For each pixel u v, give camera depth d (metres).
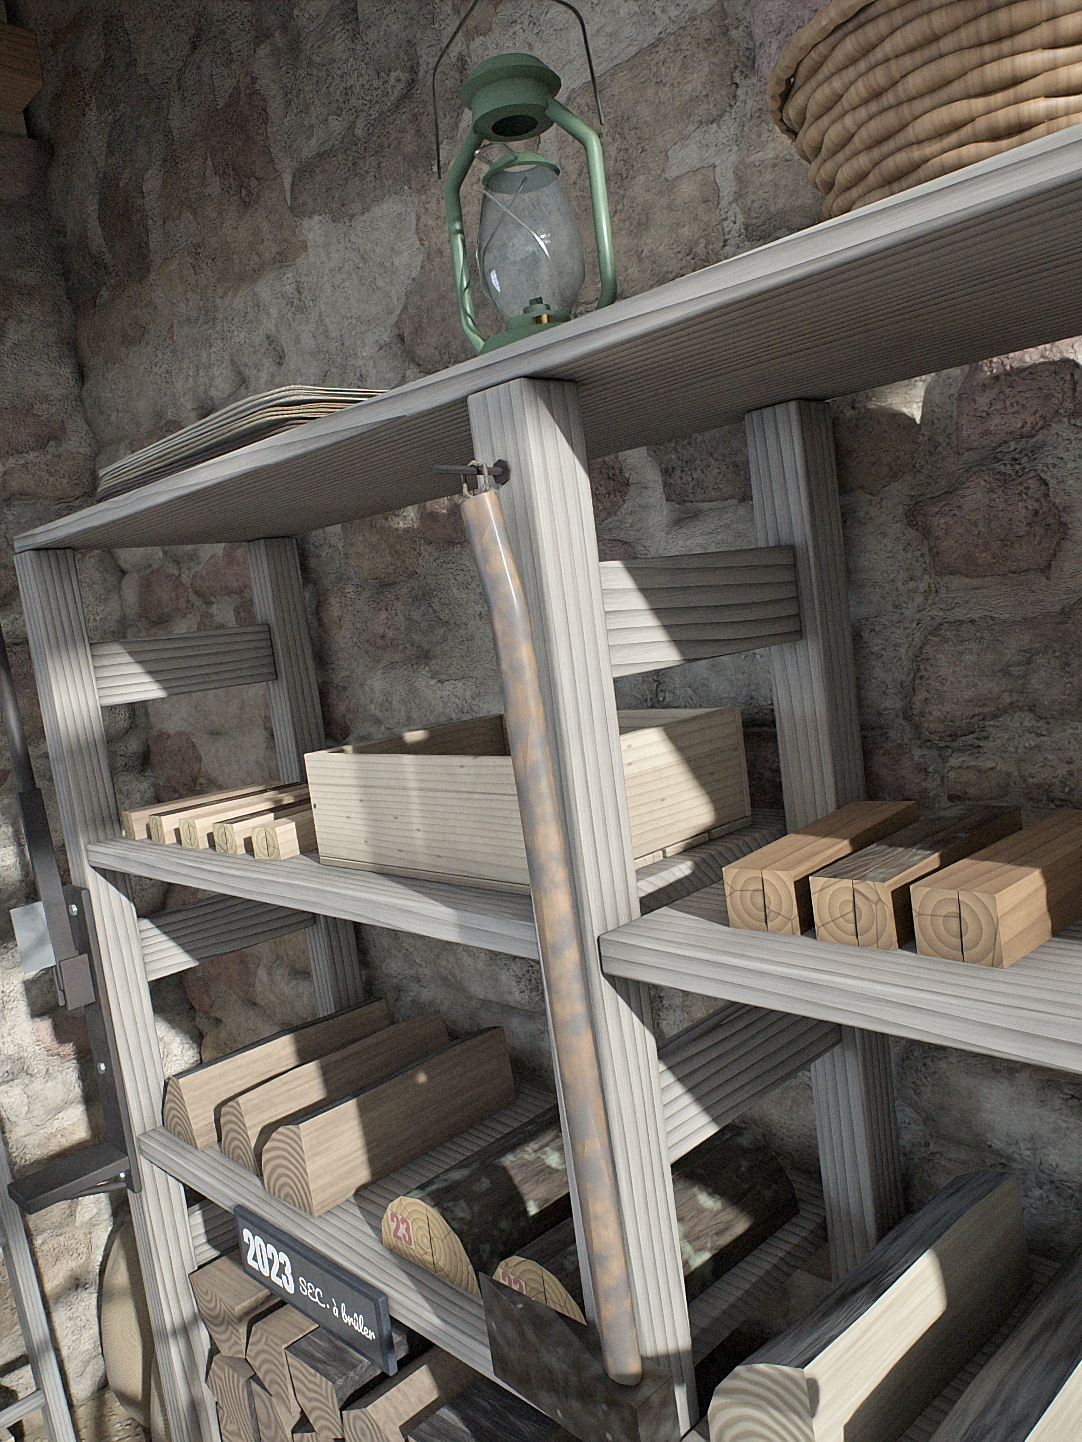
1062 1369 0.739
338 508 1.407
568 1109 0.778
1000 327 0.788
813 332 0.727
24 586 1.453
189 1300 1.573
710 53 1.083
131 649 1.537
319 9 1.510
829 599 1.019
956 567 1.001
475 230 1.355
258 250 1.718
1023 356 0.915
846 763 1.039
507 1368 0.900
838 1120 1.085
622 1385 0.787
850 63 0.619
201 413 1.936
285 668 1.689
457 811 0.968
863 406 1.027
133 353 2.039
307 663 1.717
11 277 2.130
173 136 1.837
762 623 0.973
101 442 2.225
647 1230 0.830
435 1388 1.277
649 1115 0.832
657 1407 0.781
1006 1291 0.943
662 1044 0.899
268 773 1.932
